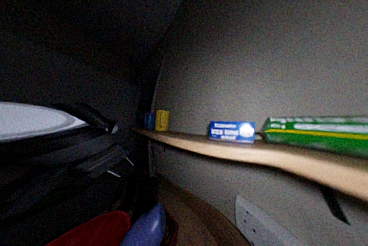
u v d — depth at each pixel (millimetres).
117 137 1104
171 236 271
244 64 331
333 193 196
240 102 336
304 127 134
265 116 274
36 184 283
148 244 180
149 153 681
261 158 105
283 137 146
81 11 942
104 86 1016
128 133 1262
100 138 239
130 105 1255
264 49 292
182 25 674
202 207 353
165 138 229
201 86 454
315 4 254
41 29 990
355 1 228
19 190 298
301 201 215
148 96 2173
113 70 1234
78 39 1090
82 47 1094
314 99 217
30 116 187
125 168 1170
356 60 208
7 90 789
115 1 801
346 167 80
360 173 76
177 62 622
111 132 406
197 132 437
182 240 305
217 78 406
